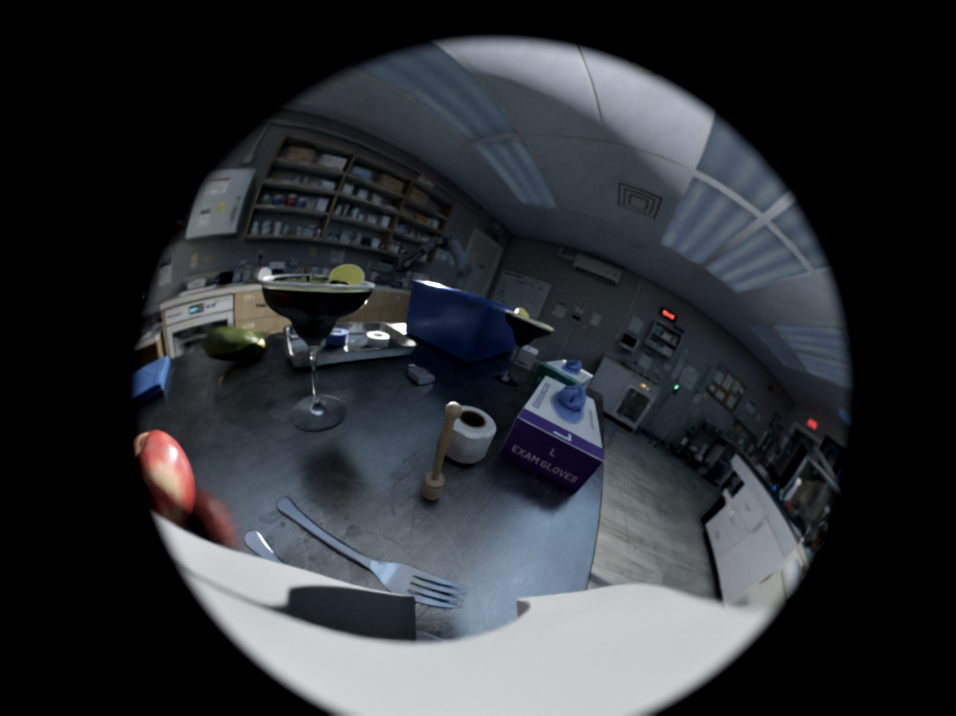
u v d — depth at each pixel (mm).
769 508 491
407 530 144
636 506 1470
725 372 2192
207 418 91
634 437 2912
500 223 3014
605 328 3205
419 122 623
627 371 2797
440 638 71
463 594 101
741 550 556
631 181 825
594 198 1332
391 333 519
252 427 136
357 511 139
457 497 195
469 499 197
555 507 220
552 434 242
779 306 568
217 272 421
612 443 2450
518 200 1959
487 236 2965
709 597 491
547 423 262
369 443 210
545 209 1994
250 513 75
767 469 783
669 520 1358
